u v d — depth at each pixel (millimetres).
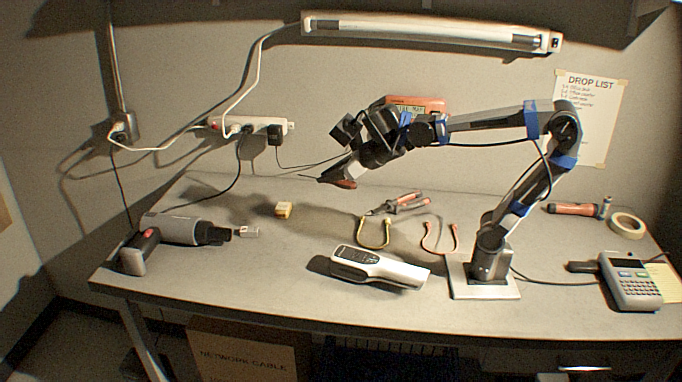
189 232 998
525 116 708
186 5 1115
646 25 953
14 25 1196
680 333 762
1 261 1541
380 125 843
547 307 863
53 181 1527
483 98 1142
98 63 1239
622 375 1261
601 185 1215
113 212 1555
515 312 854
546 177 761
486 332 809
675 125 1073
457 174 1272
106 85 1277
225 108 1266
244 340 1205
